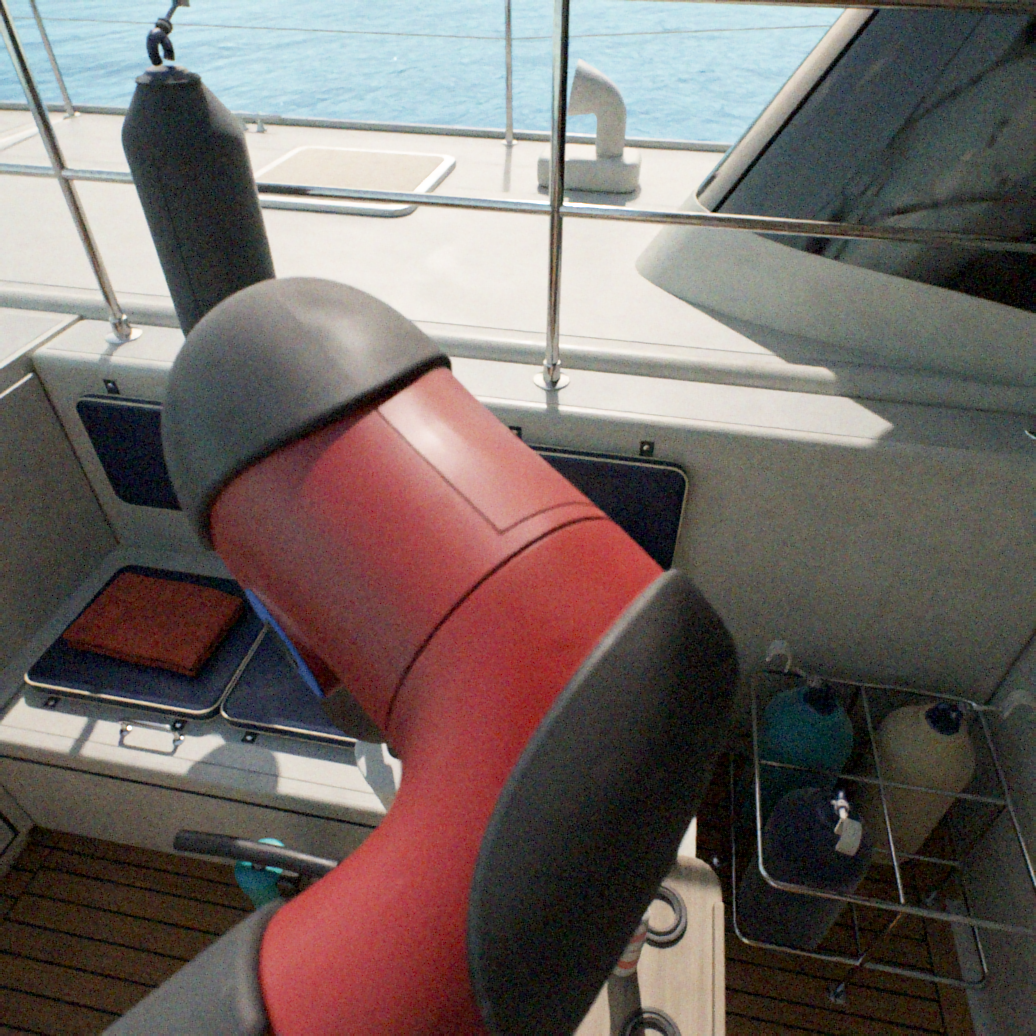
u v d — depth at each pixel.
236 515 0.199
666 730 0.157
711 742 0.169
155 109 1.047
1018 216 1.256
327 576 0.181
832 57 1.410
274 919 0.166
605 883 0.149
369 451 0.186
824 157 1.412
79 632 1.463
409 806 0.157
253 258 1.203
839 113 1.387
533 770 0.146
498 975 0.138
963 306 1.363
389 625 0.171
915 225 1.351
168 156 1.061
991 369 1.389
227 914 1.559
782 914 1.367
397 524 0.176
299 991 0.143
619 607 0.167
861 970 1.498
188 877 1.621
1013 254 1.285
